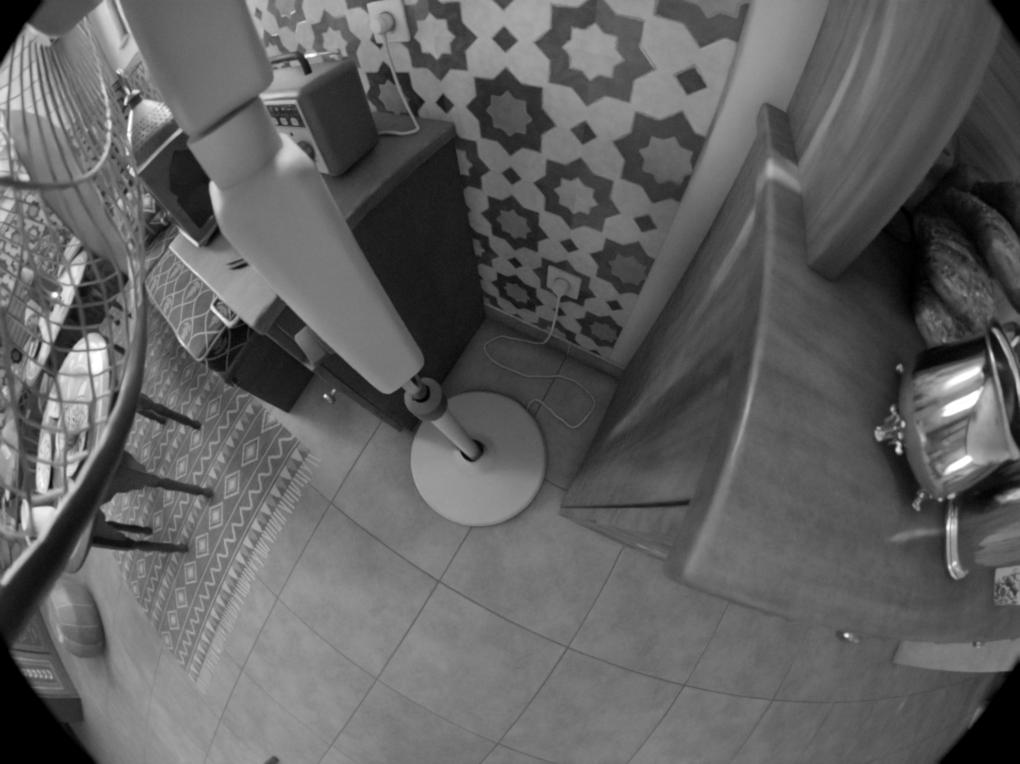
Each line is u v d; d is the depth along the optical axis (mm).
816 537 102
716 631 709
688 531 122
